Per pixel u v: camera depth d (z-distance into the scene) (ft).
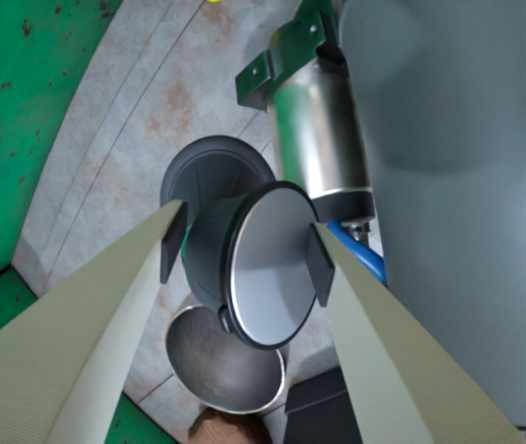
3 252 1.288
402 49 0.334
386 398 0.168
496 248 0.264
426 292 0.337
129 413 1.509
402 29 0.329
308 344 1.183
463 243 0.291
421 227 0.338
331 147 0.590
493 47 0.256
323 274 0.302
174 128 1.007
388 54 0.354
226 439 1.169
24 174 1.071
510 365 0.251
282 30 0.661
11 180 1.012
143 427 1.519
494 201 0.265
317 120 0.598
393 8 0.336
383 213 0.422
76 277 0.185
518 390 0.243
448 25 0.285
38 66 0.770
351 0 0.406
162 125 1.012
